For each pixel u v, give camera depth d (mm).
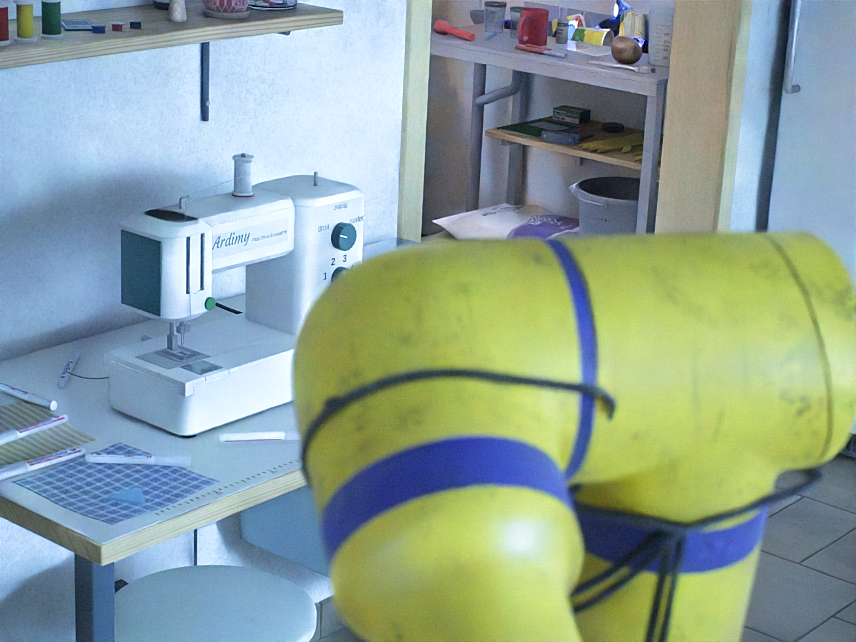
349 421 797
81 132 2796
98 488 2317
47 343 2844
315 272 2631
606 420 836
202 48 2944
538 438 801
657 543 875
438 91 5968
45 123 2738
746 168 4423
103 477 2352
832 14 4244
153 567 3148
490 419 787
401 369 797
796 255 880
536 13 5134
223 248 2510
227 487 2342
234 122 3044
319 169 3235
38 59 2431
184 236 2425
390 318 814
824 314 862
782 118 4386
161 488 2328
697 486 872
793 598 3816
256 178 3117
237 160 2582
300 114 3163
